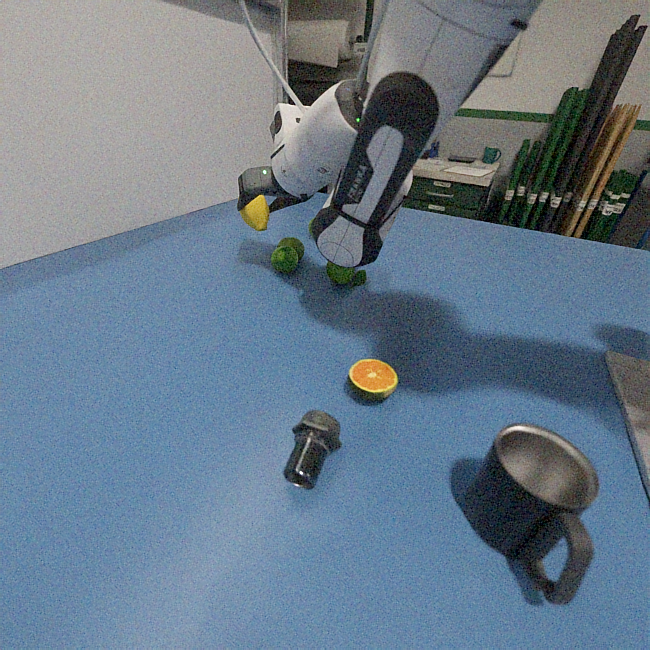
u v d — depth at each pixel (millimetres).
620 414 410
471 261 795
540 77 2026
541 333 551
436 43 245
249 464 327
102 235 782
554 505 224
